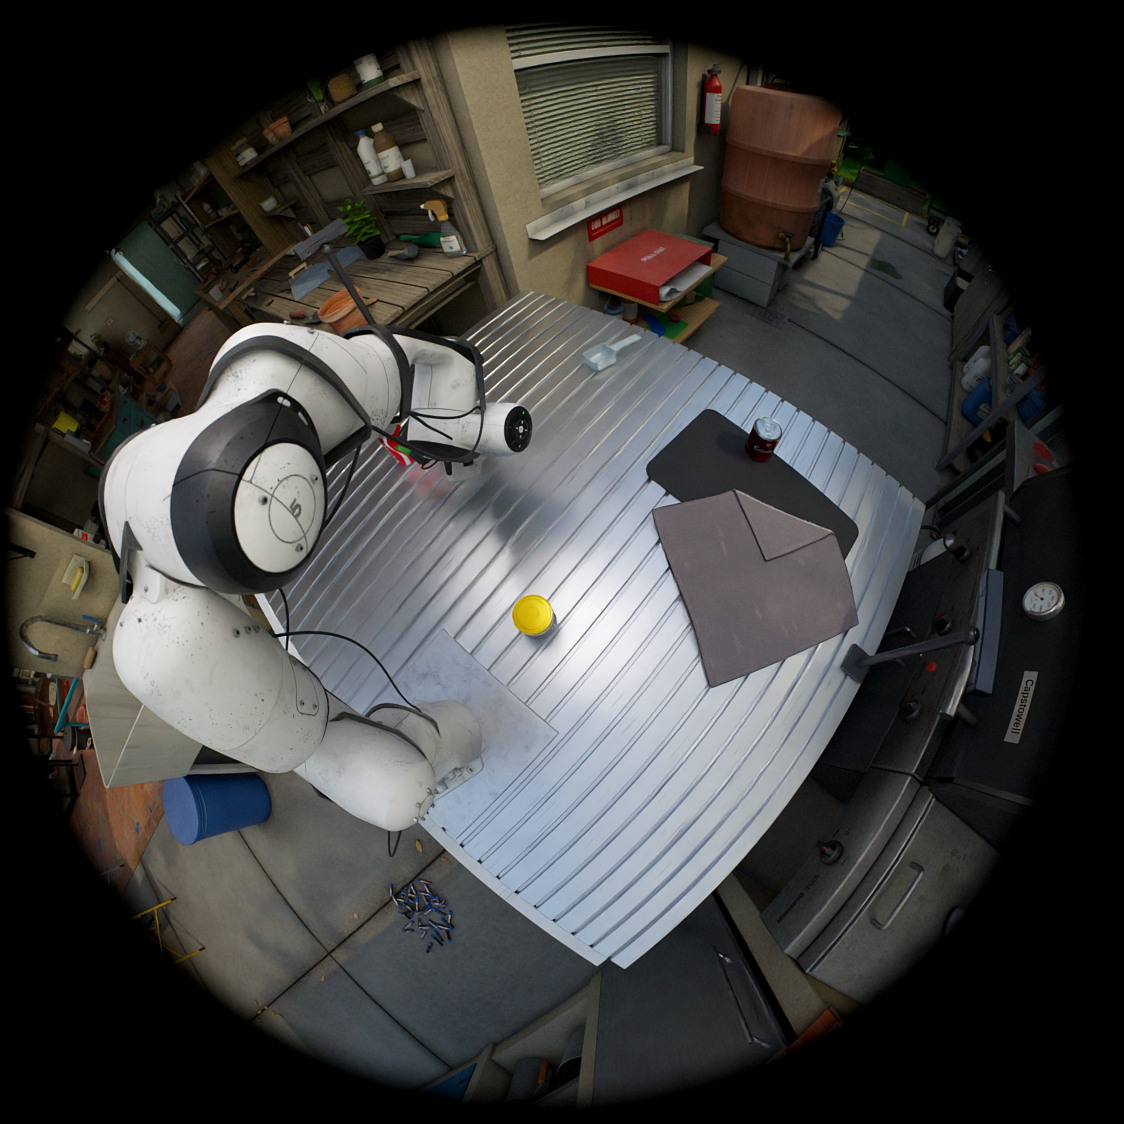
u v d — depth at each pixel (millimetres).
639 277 1231
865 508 701
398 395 338
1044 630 280
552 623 679
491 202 843
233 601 218
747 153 1059
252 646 214
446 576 814
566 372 950
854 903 341
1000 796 232
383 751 348
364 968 1044
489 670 747
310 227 1308
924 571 776
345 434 286
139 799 1479
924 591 732
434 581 815
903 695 606
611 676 695
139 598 152
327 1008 955
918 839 333
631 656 701
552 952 1022
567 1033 800
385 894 1182
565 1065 669
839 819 500
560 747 678
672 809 603
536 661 727
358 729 364
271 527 157
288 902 1189
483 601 783
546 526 813
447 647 752
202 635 170
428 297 1015
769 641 652
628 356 940
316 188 1115
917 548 1272
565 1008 865
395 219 1094
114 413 1507
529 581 780
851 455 747
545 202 973
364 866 1236
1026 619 319
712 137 1132
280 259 1584
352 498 933
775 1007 375
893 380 1570
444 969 1028
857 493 716
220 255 3165
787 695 630
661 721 653
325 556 890
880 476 717
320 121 570
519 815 634
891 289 1845
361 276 1120
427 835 1262
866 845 389
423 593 810
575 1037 750
